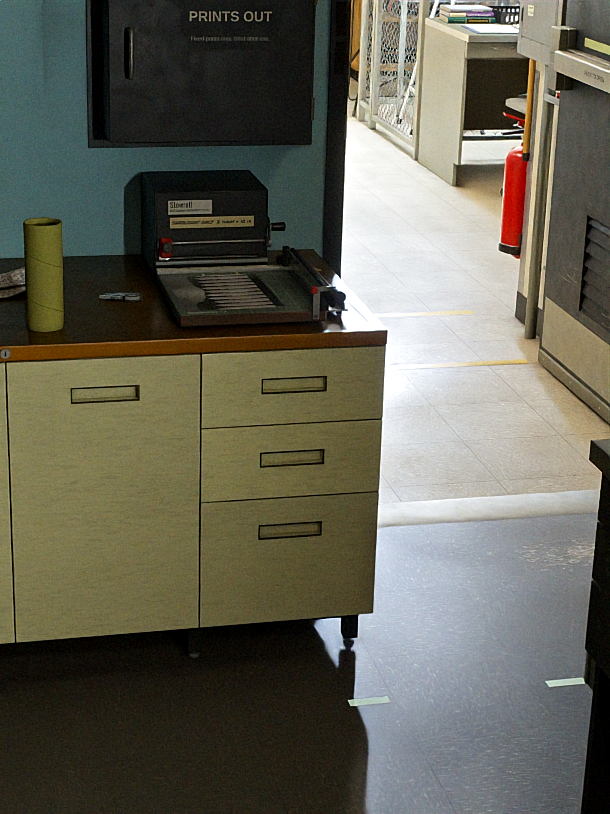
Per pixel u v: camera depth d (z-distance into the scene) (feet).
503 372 17.677
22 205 12.173
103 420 10.587
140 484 10.798
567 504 14.278
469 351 18.338
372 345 10.870
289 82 11.877
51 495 10.681
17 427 10.470
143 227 12.275
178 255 11.797
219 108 11.825
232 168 12.443
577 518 14.034
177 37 11.584
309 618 11.435
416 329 19.065
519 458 15.312
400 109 32.402
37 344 10.311
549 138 18.038
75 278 11.776
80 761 10.239
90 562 10.907
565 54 16.274
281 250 12.700
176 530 10.971
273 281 11.491
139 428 10.663
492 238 23.305
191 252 11.812
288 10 11.699
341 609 11.468
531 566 13.105
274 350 10.707
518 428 16.066
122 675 11.268
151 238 11.874
